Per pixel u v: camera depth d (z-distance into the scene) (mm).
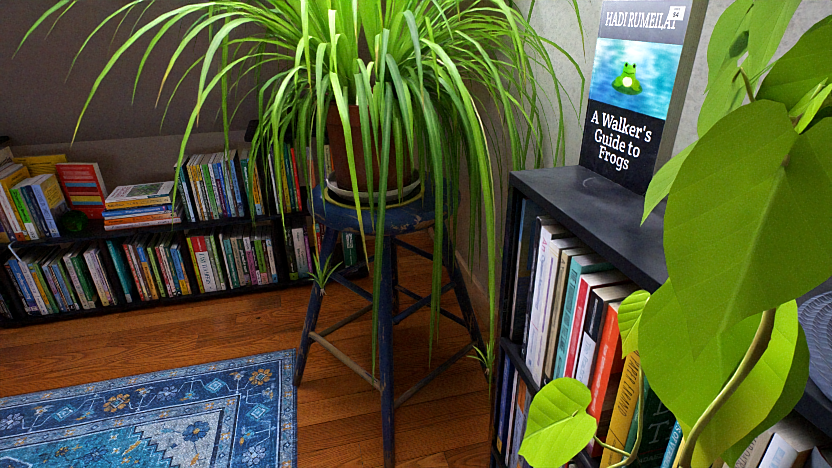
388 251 1002
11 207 1476
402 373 1395
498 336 765
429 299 1122
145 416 1256
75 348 1524
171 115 1664
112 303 1685
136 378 1383
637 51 530
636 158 555
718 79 218
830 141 109
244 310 1698
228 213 1667
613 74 573
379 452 1151
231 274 1753
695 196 128
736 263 125
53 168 1618
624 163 576
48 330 1611
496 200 1409
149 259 1681
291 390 1329
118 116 1614
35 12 1125
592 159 635
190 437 1192
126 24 1209
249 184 839
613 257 441
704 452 186
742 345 180
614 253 439
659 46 500
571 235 581
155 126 1718
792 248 115
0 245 1498
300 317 1654
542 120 1082
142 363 1454
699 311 133
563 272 557
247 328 1603
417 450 1154
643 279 404
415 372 1398
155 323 1637
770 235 119
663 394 194
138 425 1229
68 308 1658
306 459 1137
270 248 1743
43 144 1710
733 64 219
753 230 122
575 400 301
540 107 1083
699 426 174
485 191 647
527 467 733
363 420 1240
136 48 1302
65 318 1672
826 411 267
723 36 371
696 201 128
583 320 526
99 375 1409
